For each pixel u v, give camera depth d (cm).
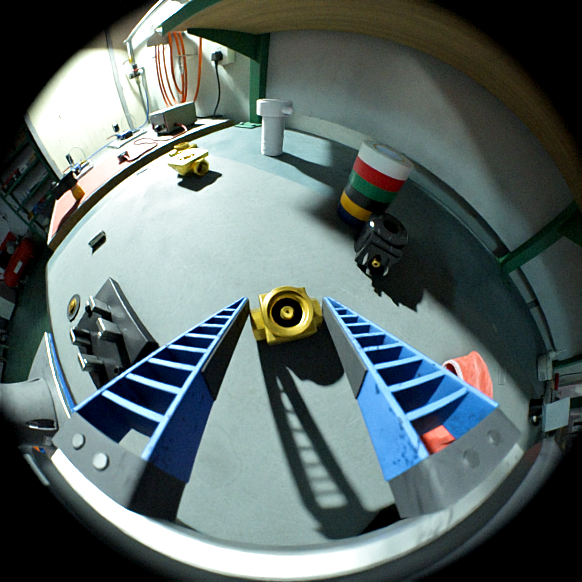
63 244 11.9
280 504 5.9
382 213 13.8
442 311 14.8
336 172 24.1
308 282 14.2
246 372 10.6
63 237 14.7
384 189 12.5
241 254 14.6
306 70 18.4
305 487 6.9
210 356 5.1
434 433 8.3
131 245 13.5
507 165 10.6
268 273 14.1
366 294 14.4
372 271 14.5
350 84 18.3
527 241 14.8
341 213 17.8
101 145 38.4
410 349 5.2
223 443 8.0
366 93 18.7
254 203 17.7
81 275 10.8
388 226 14.0
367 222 13.7
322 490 6.8
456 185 22.6
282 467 7.7
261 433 8.8
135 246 13.6
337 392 10.6
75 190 14.7
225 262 14.0
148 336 9.6
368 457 8.3
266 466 7.6
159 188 18.2
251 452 8.0
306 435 9.0
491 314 16.4
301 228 16.8
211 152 24.2
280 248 15.3
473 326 14.6
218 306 12.3
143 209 16.0
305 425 9.4
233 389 9.9
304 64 17.1
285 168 22.6
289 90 24.5
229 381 10.1
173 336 10.7
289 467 7.7
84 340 6.8
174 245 14.2
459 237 23.3
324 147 29.5
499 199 16.5
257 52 14.7
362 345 6.6
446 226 23.6
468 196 22.1
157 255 13.5
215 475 6.5
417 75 9.9
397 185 11.9
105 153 32.0
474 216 26.8
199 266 13.6
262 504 5.7
